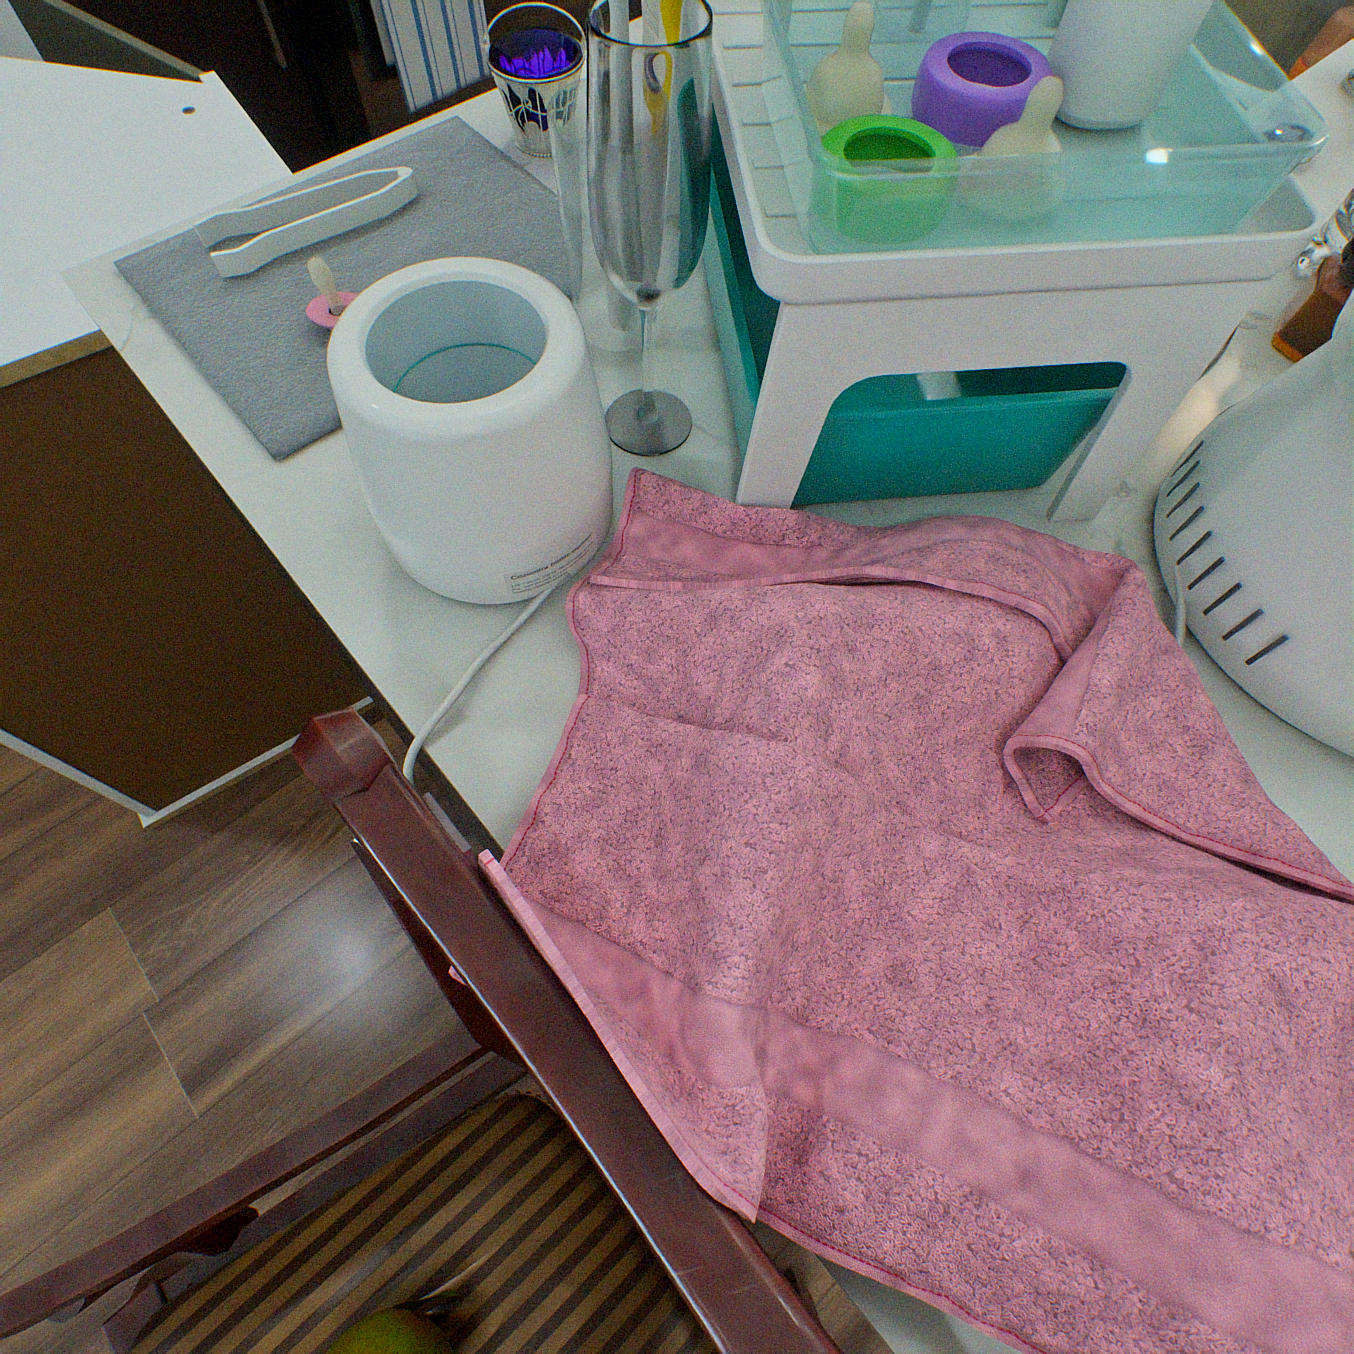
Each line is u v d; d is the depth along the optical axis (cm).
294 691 127.2
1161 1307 24.9
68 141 82.5
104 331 52.8
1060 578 42.3
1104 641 38.5
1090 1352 26.1
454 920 28.9
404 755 137.5
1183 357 36.4
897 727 36.2
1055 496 46.0
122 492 84.2
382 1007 119.0
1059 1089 28.8
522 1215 66.0
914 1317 29.7
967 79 37.9
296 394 49.7
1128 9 32.3
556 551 40.5
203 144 82.8
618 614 39.5
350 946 122.9
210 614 104.4
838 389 35.8
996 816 38.2
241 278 54.5
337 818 132.1
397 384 38.8
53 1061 114.6
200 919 124.2
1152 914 29.8
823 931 33.7
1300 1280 23.8
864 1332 102.5
